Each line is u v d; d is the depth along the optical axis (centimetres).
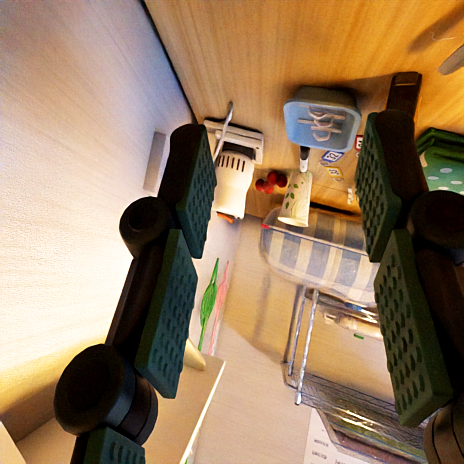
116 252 48.6
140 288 8.6
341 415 162.2
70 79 32.9
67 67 32.2
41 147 30.8
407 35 34.8
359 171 11.7
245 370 220.0
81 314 42.8
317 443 212.3
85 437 7.0
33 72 28.6
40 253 33.2
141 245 9.3
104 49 37.3
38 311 34.8
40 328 35.6
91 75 35.8
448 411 7.1
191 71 52.7
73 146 34.9
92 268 43.0
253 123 63.8
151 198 10.0
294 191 79.9
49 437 37.8
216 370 73.2
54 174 33.0
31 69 28.3
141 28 44.3
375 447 165.3
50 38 29.7
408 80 39.4
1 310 30.1
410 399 7.5
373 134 10.2
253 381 219.0
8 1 25.5
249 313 222.2
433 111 45.6
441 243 8.0
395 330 8.2
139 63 45.2
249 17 38.2
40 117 30.0
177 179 10.3
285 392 216.6
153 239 9.3
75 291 40.4
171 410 50.4
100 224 42.8
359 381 212.8
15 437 35.8
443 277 7.7
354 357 214.0
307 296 210.9
